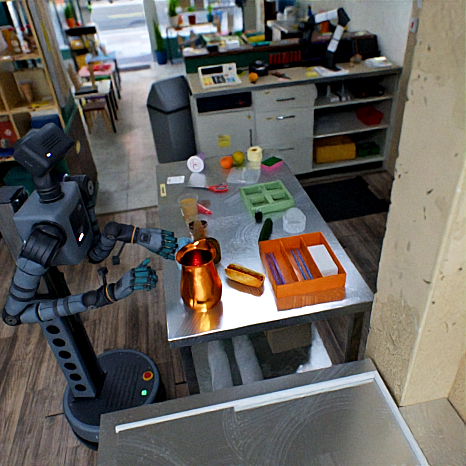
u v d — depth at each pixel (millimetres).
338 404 1177
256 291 1482
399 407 1172
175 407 1203
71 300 1345
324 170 3917
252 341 2145
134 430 1137
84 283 2912
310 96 3417
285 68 3610
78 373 1801
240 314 1398
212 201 2005
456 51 711
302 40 3398
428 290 920
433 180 834
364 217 3340
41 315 1346
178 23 7615
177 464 1056
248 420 1156
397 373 1142
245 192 2020
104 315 2648
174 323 1385
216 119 3376
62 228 1307
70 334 1687
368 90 3558
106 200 3835
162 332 2501
